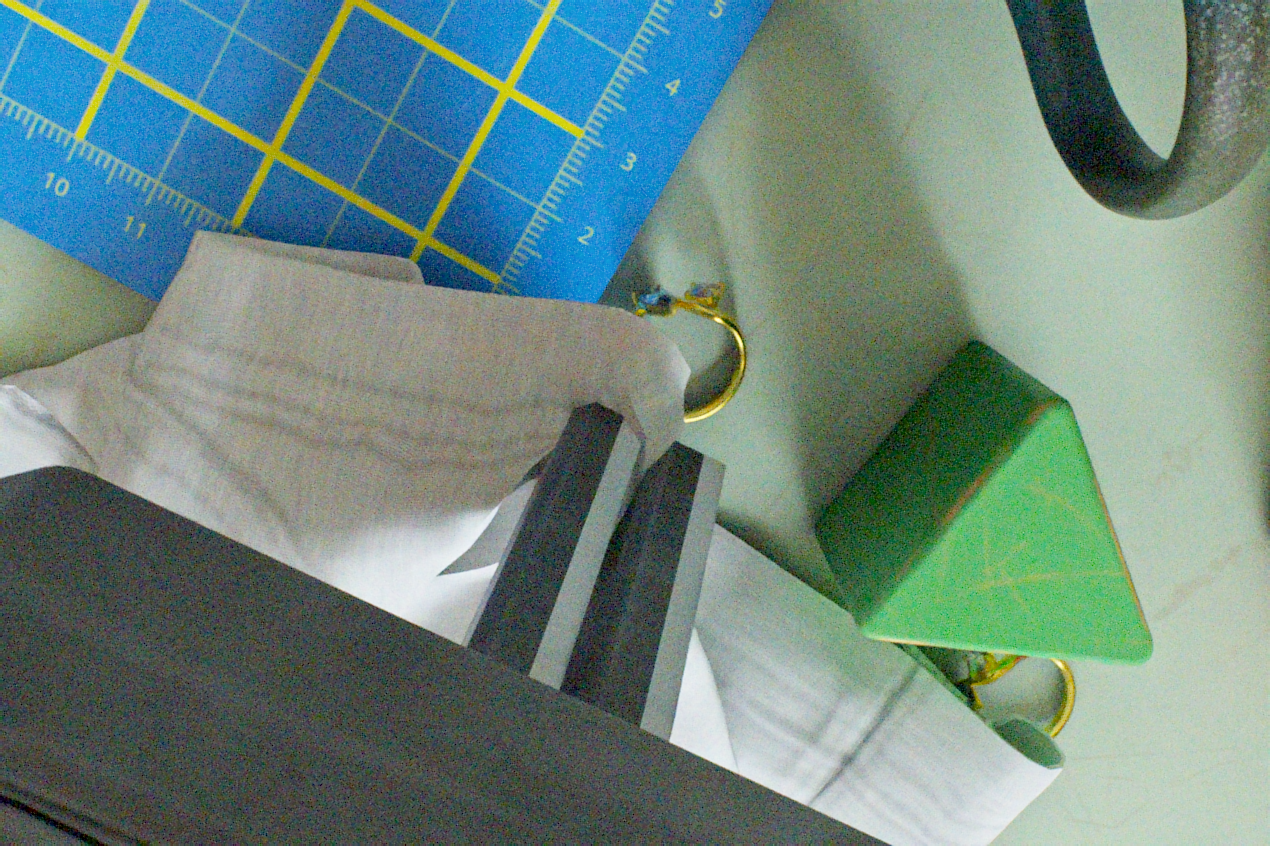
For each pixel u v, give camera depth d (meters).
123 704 0.084
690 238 0.199
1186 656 0.219
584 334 0.163
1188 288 0.203
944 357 0.205
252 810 0.082
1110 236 0.201
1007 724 0.211
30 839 0.078
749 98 0.194
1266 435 0.210
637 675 0.120
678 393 0.159
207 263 0.187
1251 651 0.219
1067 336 0.204
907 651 0.212
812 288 0.201
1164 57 0.194
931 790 0.204
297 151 0.192
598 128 0.192
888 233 0.200
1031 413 0.167
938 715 0.201
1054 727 0.219
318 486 0.178
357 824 0.084
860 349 0.204
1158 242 0.201
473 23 0.188
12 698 0.081
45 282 0.198
